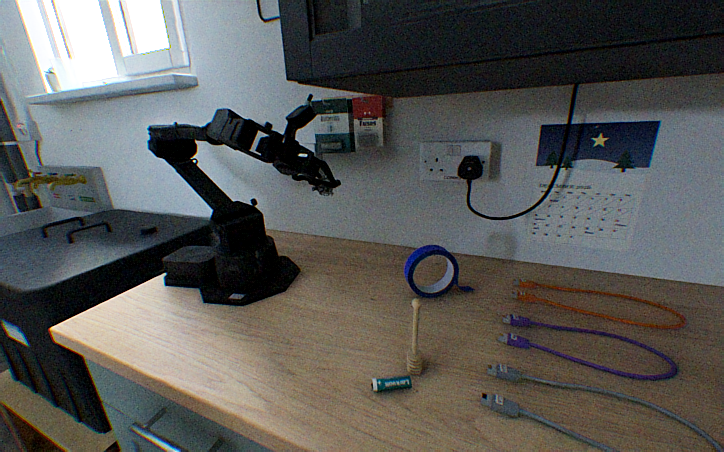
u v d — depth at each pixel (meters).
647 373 0.384
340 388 0.384
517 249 0.687
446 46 0.263
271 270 0.635
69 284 0.662
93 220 1.089
